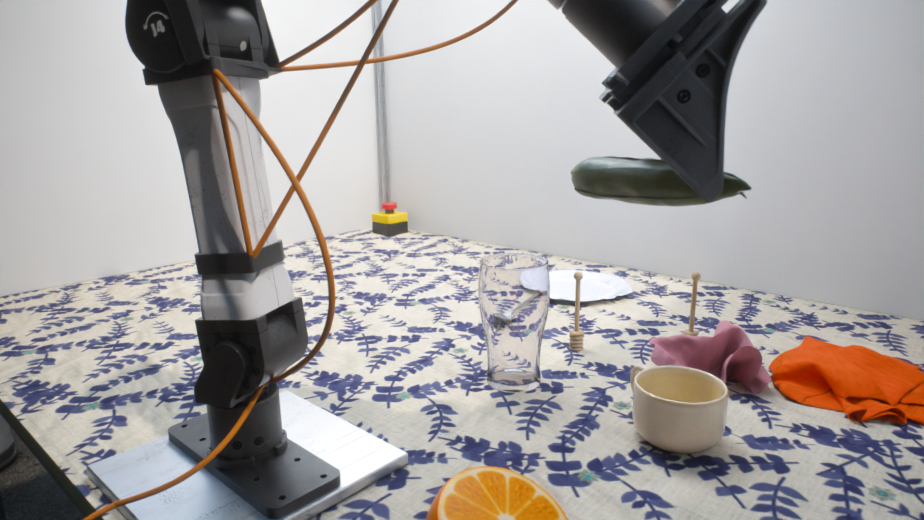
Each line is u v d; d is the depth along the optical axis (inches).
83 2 46.29
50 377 31.49
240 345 20.45
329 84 62.86
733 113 43.67
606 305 41.86
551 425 26.29
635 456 23.92
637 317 39.46
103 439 25.54
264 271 20.69
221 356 20.39
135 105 49.89
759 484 22.10
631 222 50.40
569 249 54.87
